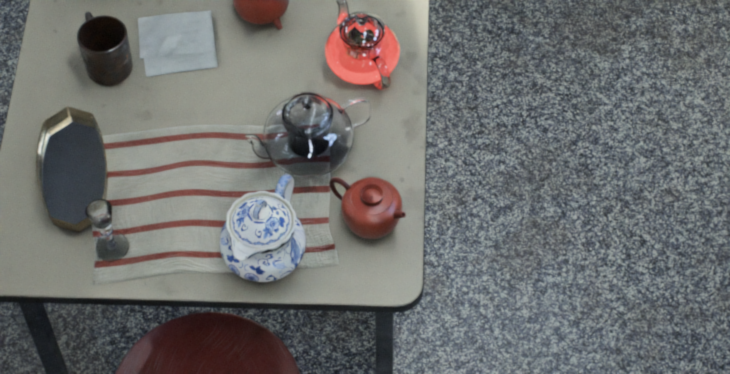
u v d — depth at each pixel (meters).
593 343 3.256
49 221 2.551
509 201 3.451
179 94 2.691
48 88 2.700
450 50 3.685
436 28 3.721
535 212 3.435
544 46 3.690
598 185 3.473
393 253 2.514
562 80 3.634
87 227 2.544
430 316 3.293
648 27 3.720
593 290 3.326
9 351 3.253
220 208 2.562
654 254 3.374
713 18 3.734
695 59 3.666
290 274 2.493
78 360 3.240
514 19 3.735
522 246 3.387
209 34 2.751
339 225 2.543
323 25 2.774
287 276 2.491
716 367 3.224
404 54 2.737
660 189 3.466
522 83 3.630
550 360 3.235
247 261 2.419
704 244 3.387
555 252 3.378
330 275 2.492
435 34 3.711
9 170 2.606
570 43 3.694
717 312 3.295
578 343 3.256
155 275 2.492
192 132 2.645
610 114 3.580
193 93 2.692
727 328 3.274
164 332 2.760
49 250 2.520
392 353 2.694
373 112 2.668
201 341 2.744
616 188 3.468
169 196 2.575
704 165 3.501
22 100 2.686
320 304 2.466
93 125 2.645
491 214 3.432
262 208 2.393
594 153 3.520
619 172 3.492
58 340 3.266
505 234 3.404
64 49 2.747
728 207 3.439
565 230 3.409
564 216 3.428
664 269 3.353
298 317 3.293
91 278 2.491
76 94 2.693
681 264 3.360
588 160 3.510
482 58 3.671
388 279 2.487
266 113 2.668
